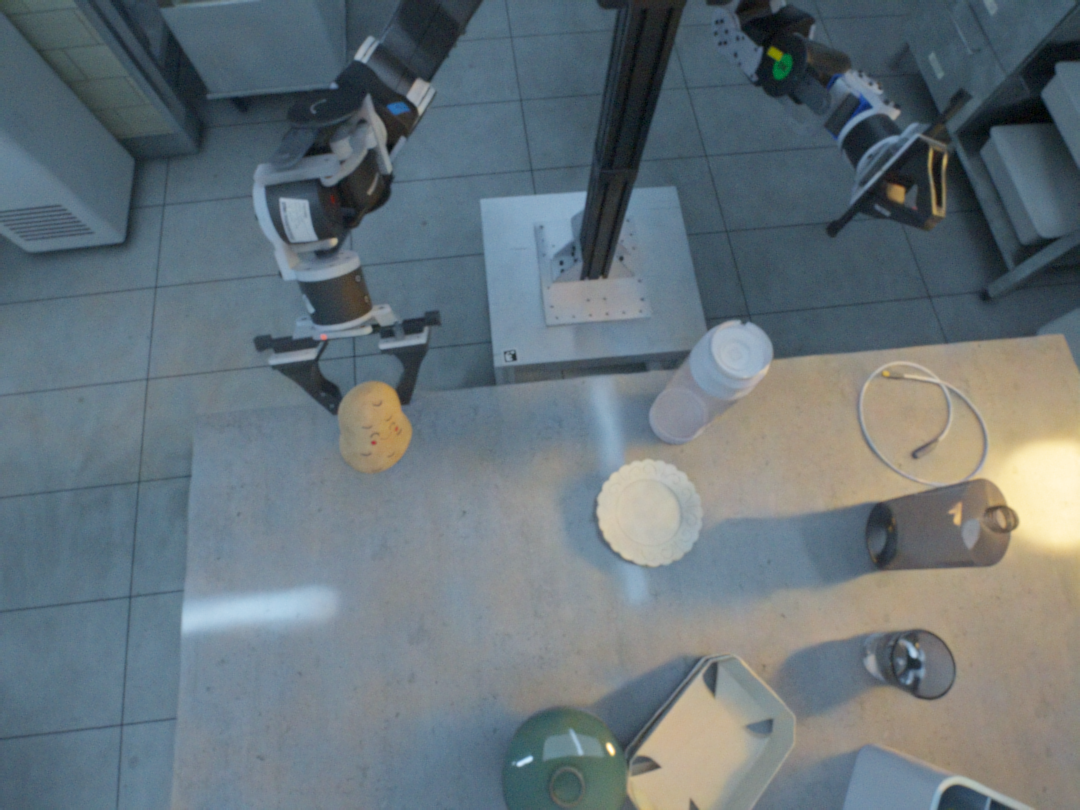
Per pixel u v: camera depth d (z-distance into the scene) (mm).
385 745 609
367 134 472
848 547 686
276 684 624
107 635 1366
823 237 1769
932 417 740
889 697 636
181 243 1704
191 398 1556
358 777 599
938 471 718
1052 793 608
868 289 1716
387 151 552
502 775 546
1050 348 776
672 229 1205
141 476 1487
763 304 1690
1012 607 669
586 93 1920
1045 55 1446
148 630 1373
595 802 526
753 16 704
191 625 640
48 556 1418
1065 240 1430
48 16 1334
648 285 1163
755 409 737
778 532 690
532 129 1867
